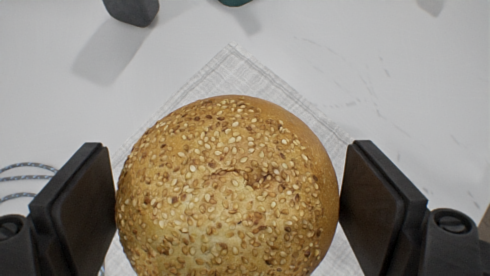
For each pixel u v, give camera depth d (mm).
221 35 301
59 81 278
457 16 333
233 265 84
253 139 93
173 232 84
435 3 336
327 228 97
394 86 297
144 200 88
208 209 85
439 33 322
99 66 285
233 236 84
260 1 315
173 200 86
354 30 313
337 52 304
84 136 265
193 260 84
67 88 277
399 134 283
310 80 293
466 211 266
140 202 89
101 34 295
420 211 70
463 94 302
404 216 71
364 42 309
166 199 86
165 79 284
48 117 268
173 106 276
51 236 67
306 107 283
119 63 287
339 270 245
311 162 99
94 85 279
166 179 88
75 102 273
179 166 89
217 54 293
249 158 91
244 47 298
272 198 89
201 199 86
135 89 280
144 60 289
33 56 284
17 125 263
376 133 282
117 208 98
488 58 320
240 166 90
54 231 67
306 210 92
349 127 282
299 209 90
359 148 100
